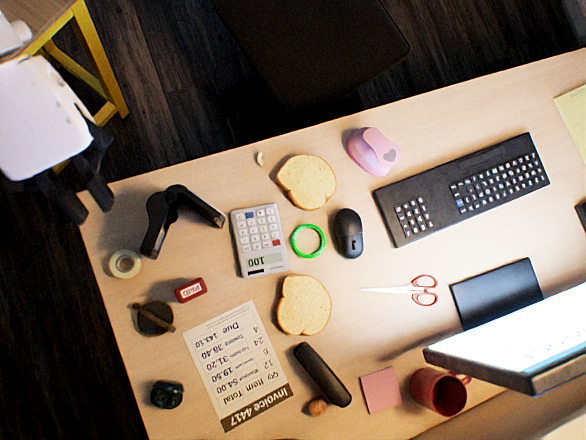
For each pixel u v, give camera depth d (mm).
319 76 1362
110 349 1564
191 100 1737
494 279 1072
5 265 1528
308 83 1352
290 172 990
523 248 1113
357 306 1005
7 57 938
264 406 934
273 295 968
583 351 644
